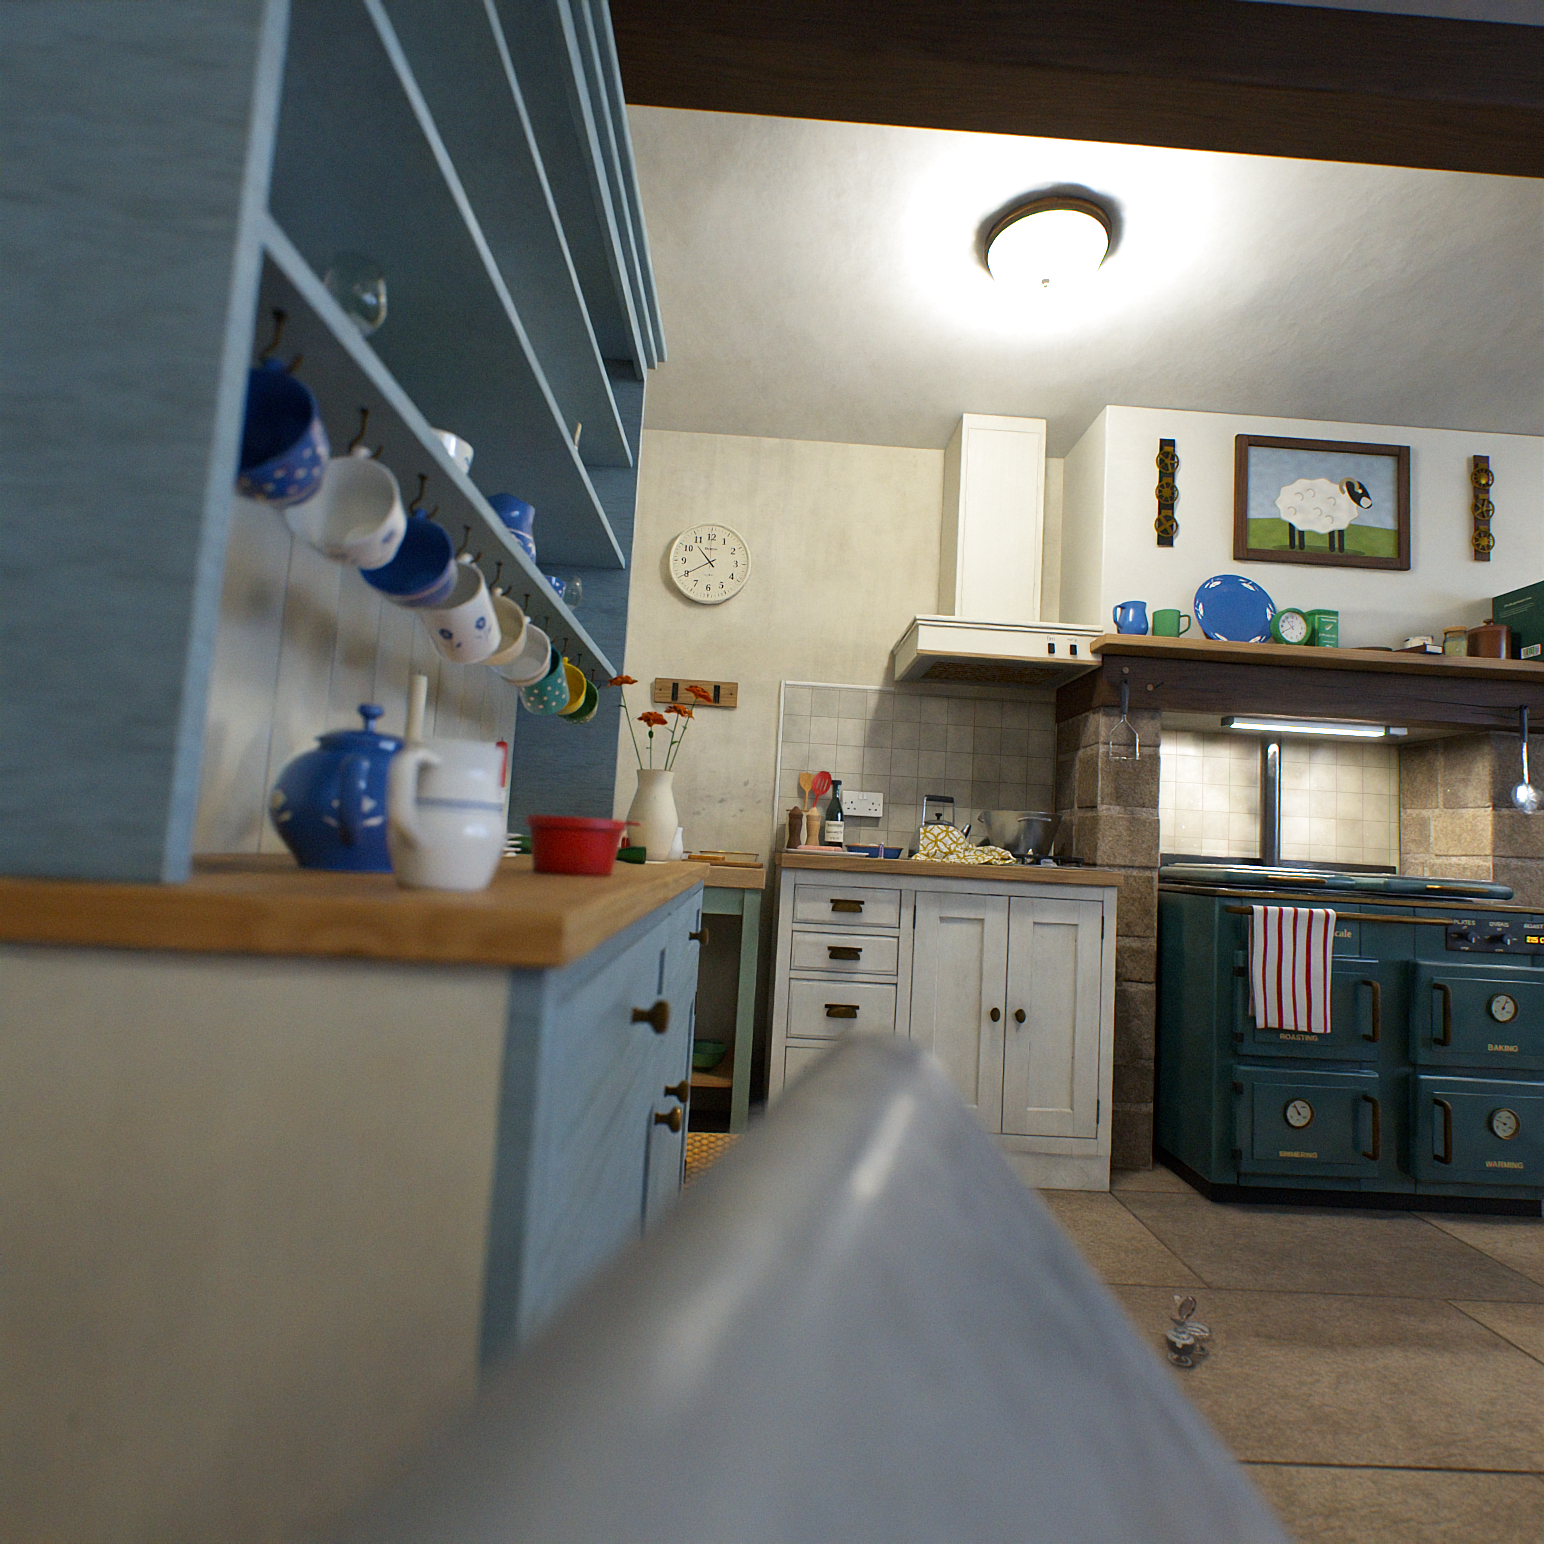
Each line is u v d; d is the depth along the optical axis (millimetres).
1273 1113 2361
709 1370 119
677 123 1834
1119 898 2711
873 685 3146
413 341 1097
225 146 496
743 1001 2507
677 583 3111
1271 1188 2432
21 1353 430
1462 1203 2446
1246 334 2436
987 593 2899
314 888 499
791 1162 195
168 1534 425
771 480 3197
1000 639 2723
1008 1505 155
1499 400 2693
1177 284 2245
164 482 478
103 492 477
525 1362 118
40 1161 438
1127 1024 2678
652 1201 1149
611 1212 808
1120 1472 209
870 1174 208
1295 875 2534
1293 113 1555
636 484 1985
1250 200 1953
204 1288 435
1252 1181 2393
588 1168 624
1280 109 1549
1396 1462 1373
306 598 1020
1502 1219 2420
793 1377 129
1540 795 2697
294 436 630
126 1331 432
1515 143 1591
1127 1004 2683
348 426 779
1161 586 2796
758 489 3192
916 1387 157
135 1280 434
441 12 907
